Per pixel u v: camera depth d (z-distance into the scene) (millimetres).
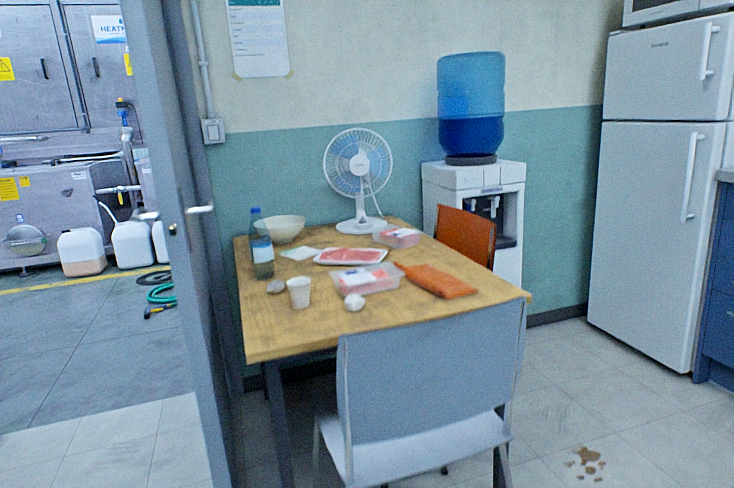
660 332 2022
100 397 2139
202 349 1035
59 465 1728
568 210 2391
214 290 1929
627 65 1987
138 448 1790
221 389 1441
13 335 2840
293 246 1695
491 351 931
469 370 923
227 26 1709
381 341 832
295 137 1883
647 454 1595
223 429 1206
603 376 2044
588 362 2156
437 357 879
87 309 3162
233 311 1987
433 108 2030
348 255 1478
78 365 2436
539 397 1932
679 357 1949
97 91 4316
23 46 4065
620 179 2110
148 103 882
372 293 1226
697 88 1713
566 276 2497
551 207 2354
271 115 1833
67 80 4219
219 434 1100
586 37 2171
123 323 2905
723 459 1552
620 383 1988
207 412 1076
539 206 2330
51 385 2265
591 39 2181
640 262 2070
